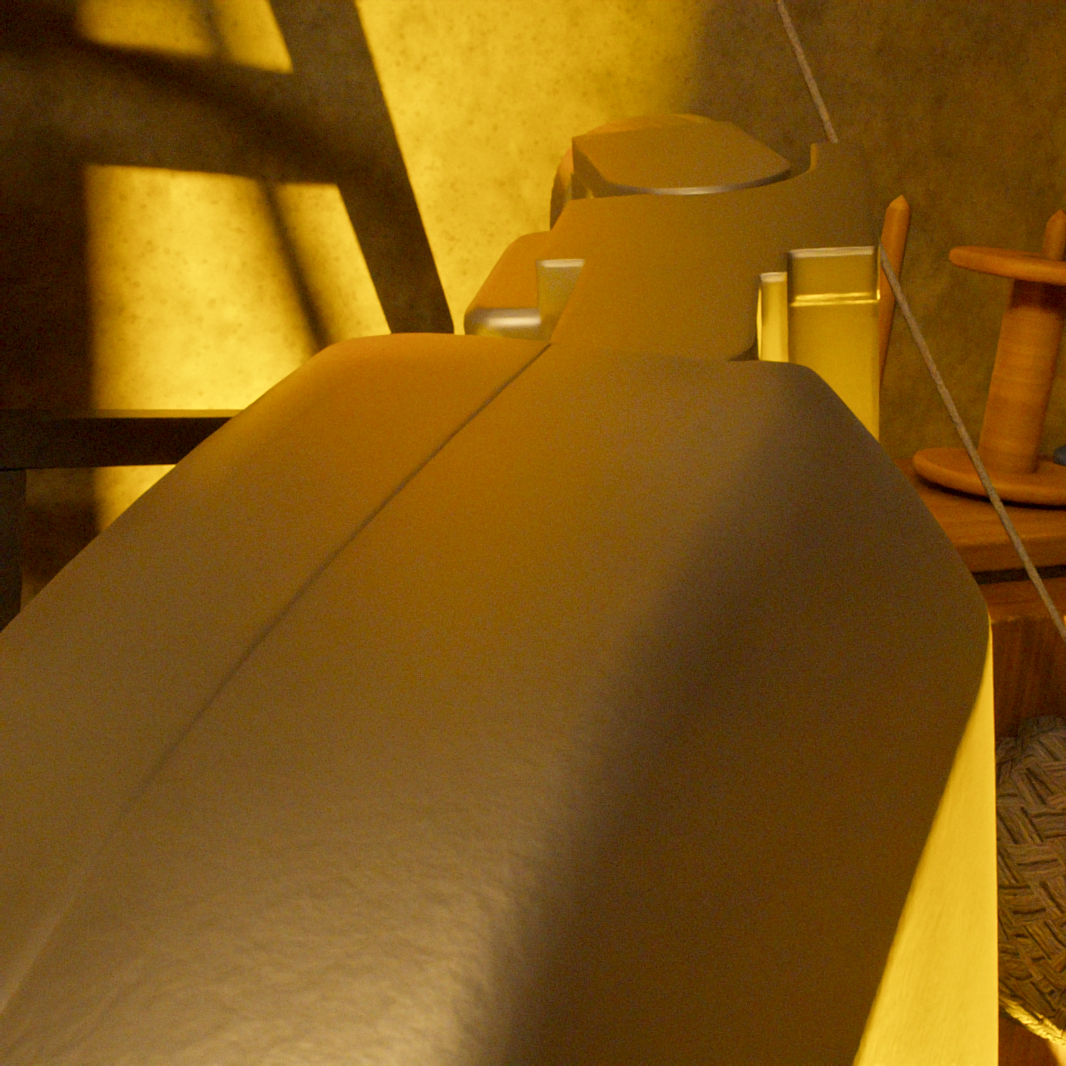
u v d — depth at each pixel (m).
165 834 0.055
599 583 0.063
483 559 0.065
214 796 0.056
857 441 0.079
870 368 0.111
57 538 1.194
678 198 0.125
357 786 0.055
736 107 1.454
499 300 0.116
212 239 1.209
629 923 0.053
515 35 1.313
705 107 1.435
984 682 0.083
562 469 0.071
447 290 1.330
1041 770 0.599
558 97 1.349
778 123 1.484
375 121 1.262
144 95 1.159
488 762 0.055
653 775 0.057
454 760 0.056
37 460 1.006
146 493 0.077
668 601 0.062
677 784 0.057
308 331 1.269
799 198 0.122
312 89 1.227
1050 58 1.661
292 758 0.057
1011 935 0.587
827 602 0.069
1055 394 1.783
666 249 0.111
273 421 0.080
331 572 0.066
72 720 0.061
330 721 0.058
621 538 0.066
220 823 0.055
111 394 1.193
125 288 1.181
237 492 0.073
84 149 1.144
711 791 0.059
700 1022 0.055
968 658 0.081
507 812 0.054
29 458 1.003
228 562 0.068
